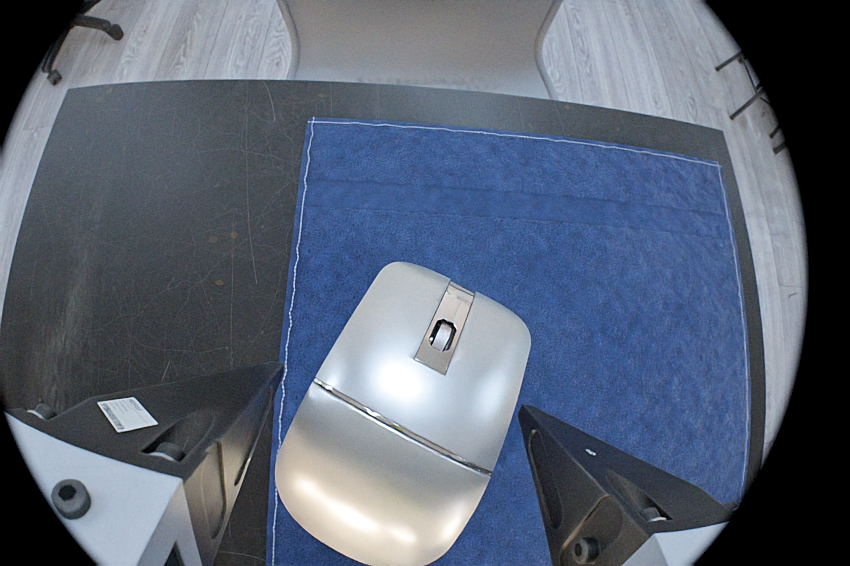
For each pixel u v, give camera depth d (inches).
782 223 45.16
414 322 4.56
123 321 9.89
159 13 48.66
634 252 10.94
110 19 48.44
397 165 11.25
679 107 48.56
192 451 2.40
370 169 11.18
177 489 1.97
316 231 10.63
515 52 24.38
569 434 3.99
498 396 4.22
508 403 4.24
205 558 2.57
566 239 10.89
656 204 11.39
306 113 11.72
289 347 9.82
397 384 4.01
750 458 9.64
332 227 10.68
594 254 10.84
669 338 10.34
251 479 9.10
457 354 4.38
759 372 10.34
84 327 9.78
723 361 10.24
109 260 10.29
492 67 24.93
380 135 11.48
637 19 52.68
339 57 24.10
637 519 2.46
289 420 9.38
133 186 10.88
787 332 41.13
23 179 41.45
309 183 10.98
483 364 4.39
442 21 23.40
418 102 12.01
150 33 47.63
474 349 4.49
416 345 4.34
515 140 11.67
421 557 3.82
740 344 10.39
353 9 22.16
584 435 4.03
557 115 12.17
